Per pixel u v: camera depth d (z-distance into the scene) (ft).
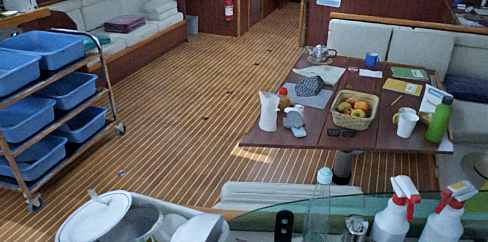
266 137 5.658
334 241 3.171
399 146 5.486
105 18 13.685
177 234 2.485
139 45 13.237
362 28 9.736
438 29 9.669
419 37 9.336
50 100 7.352
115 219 2.734
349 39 9.925
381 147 5.454
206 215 2.562
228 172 8.451
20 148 6.563
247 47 16.175
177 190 7.881
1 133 6.129
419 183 7.822
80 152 8.186
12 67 7.149
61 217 7.127
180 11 15.975
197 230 2.406
